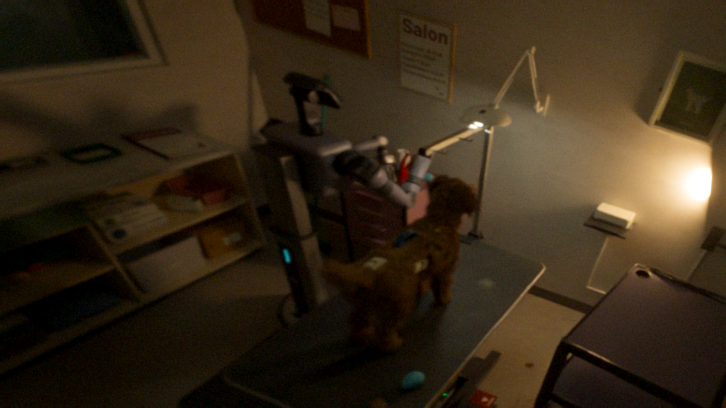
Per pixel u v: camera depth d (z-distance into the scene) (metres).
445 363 1.641
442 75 2.319
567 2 1.931
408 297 1.507
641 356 1.613
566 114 2.267
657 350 1.654
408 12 2.157
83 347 2.181
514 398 2.506
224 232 2.671
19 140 1.908
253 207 2.692
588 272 2.926
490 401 2.291
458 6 2.078
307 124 1.670
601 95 2.151
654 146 2.239
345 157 1.719
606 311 1.762
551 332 2.973
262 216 3.222
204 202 2.492
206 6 2.301
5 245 1.734
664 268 2.719
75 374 2.072
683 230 2.506
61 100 1.970
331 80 2.554
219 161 2.497
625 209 2.530
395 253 1.436
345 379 1.497
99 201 2.160
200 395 2.113
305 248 1.921
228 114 2.657
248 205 2.682
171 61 2.273
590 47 2.023
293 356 1.521
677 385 1.541
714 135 2.096
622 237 2.424
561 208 2.658
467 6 2.066
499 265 2.158
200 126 2.544
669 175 2.317
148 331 2.323
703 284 2.709
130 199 2.219
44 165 1.932
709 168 2.228
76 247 2.135
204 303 2.537
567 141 2.363
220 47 2.448
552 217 2.722
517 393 2.537
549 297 3.186
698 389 1.548
